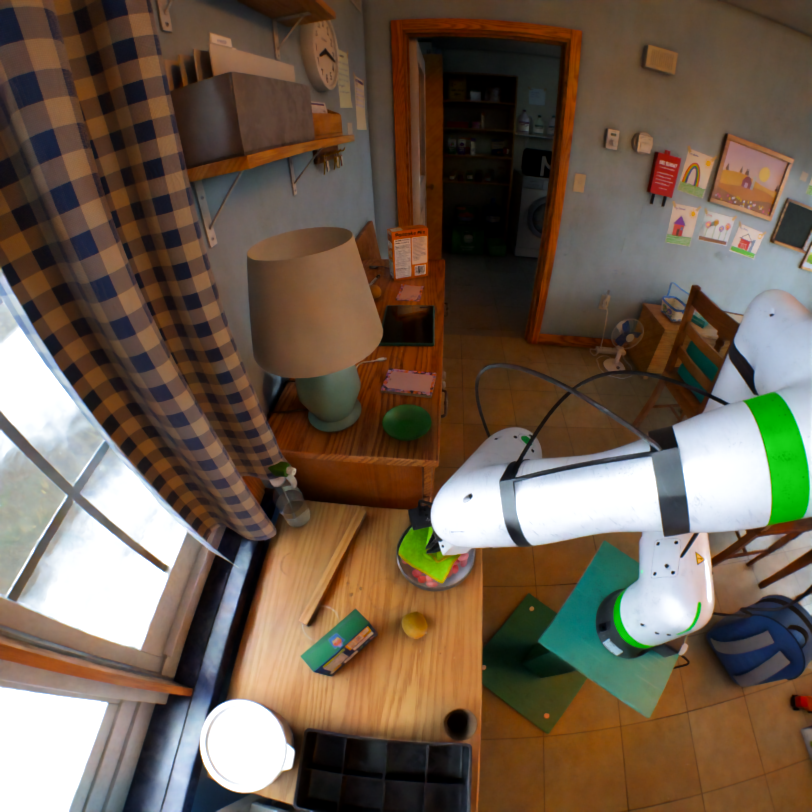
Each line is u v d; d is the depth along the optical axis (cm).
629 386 218.1
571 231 194.5
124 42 17.8
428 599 66.4
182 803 30.2
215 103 33.3
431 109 232.7
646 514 27.3
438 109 232.3
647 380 222.6
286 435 79.6
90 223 19.9
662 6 94.0
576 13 107.0
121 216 30.6
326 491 89.6
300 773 36.8
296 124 51.7
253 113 38.0
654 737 76.2
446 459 179.6
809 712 63.8
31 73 11.2
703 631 101.4
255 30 49.9
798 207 143.2
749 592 108.2
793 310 25.6
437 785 38.8
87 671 26.4
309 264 50.2
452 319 280.8
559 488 33.3
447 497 41.5
